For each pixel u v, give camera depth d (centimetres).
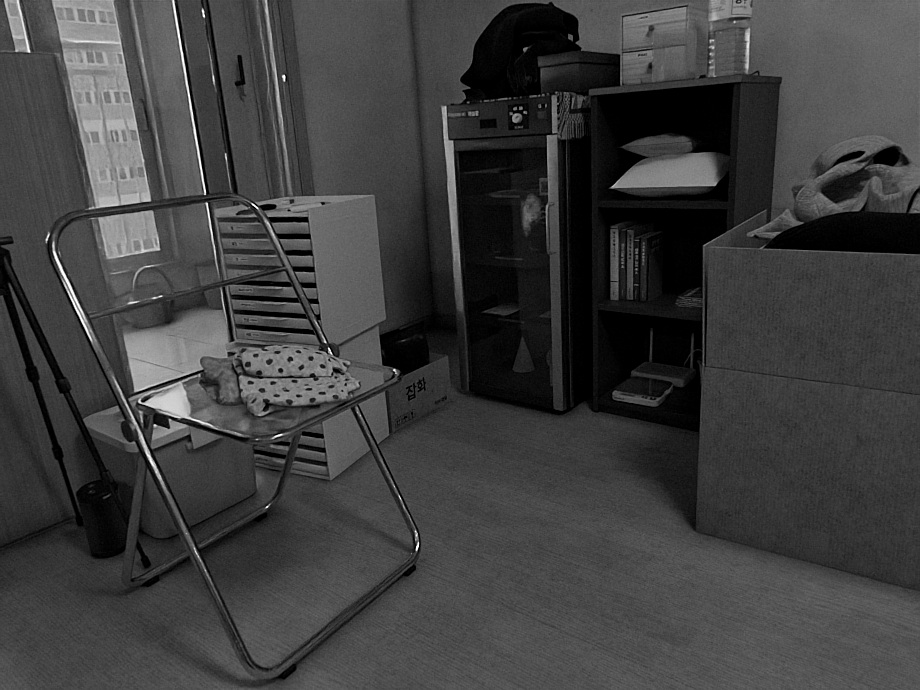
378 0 272.3
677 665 115.2
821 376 128.1
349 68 265.2
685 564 141.0
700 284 221.6
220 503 172.3
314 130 255.8
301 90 247.4
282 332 181.0
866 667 112.2
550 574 140.7
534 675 115.1
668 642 120.4
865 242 117.5
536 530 156.3
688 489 169.2
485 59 209.7
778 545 141.8
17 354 158.9
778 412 134.5
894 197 126.4
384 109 282.6
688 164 184.5
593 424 209.1
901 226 115.2
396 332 219.6
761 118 184.1
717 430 142.5
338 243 178.3
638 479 175.5
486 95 218.6
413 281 310.5
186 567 151.3
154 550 158.5
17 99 151.4
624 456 188.0
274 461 190.1
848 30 197.7
